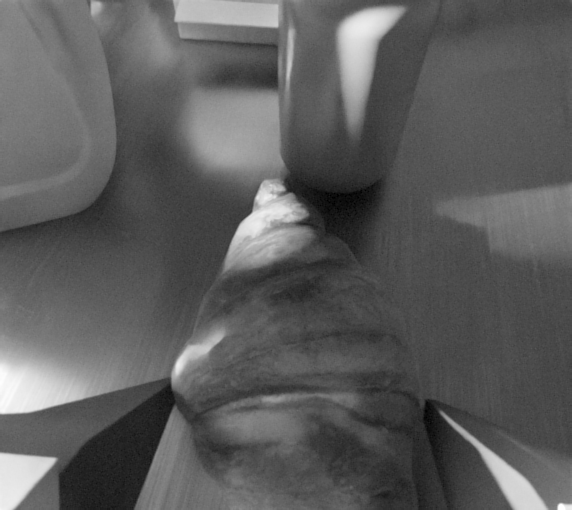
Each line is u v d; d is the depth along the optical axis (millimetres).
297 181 188
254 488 97
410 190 185
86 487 72
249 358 104
